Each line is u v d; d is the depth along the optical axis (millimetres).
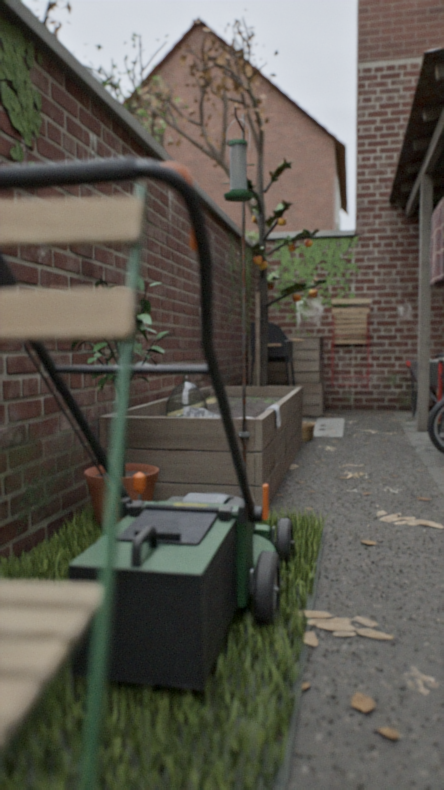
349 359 6663
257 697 1161
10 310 580
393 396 6602
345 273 6601
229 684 1256
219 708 1138
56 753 1011
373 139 6451
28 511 2058
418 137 4537
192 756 989
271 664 1334
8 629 485
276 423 2815
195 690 1197
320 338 6547
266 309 4834
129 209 603
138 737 1073
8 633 484
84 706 1182
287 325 6768
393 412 6433
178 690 1184
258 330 4752
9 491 1945
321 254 6634
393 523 2407
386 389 6611
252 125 12005
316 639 1445
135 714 1155
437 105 3889
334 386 6716
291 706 1159
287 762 1019
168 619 1147
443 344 6459
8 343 1934
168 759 977
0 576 1697
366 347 6621
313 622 1534
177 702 1160
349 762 1030
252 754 1040
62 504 2308
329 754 1051
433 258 4584
